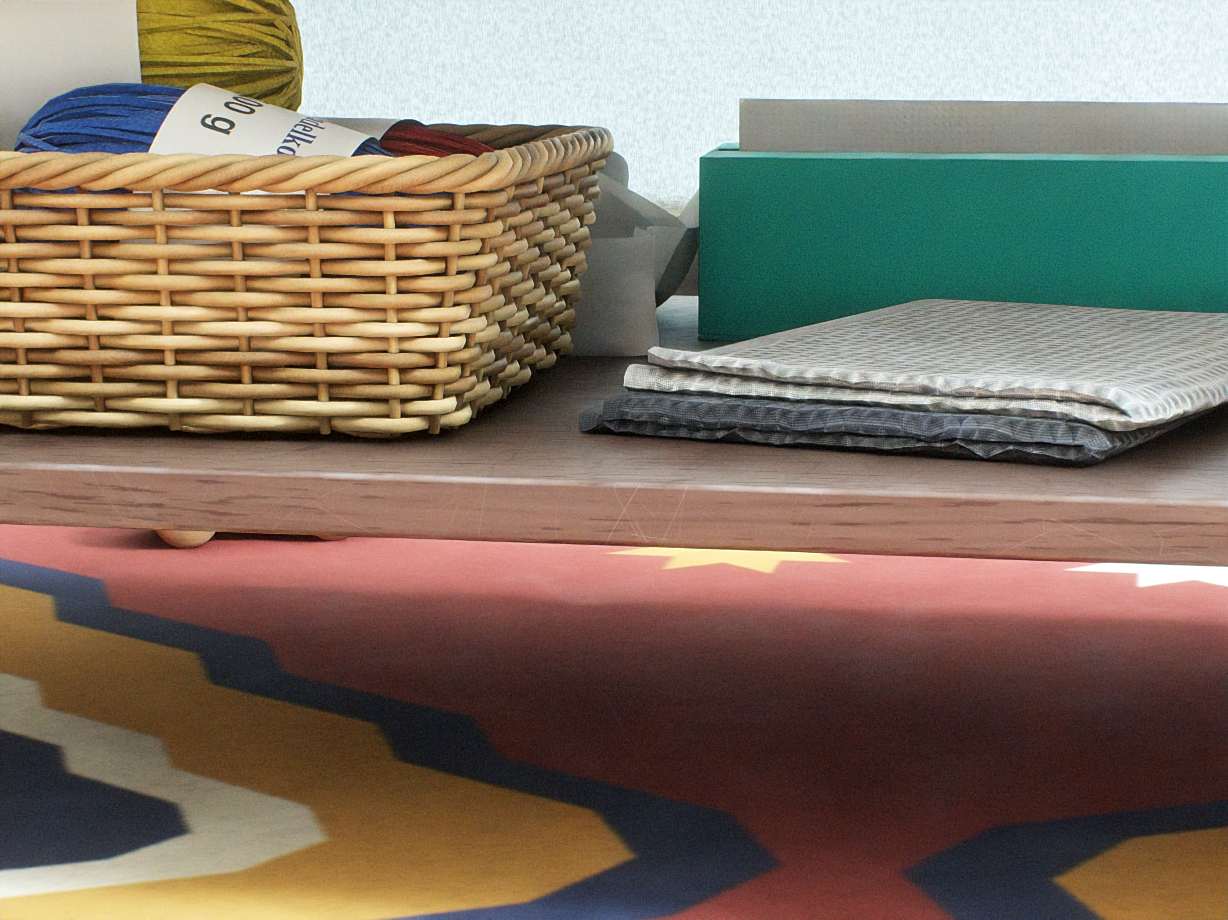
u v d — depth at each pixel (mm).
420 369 861
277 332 860
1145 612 1290
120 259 862
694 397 879
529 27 1877
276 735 1069
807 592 1332
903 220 1124
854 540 792
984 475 813
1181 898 877
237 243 854
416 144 997
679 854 921
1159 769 1025
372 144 915
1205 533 774
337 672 1171
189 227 856
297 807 974
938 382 846
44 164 853
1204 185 1110
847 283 1130
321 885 888
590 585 1347
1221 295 1115
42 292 870
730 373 877
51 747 1051
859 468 825
